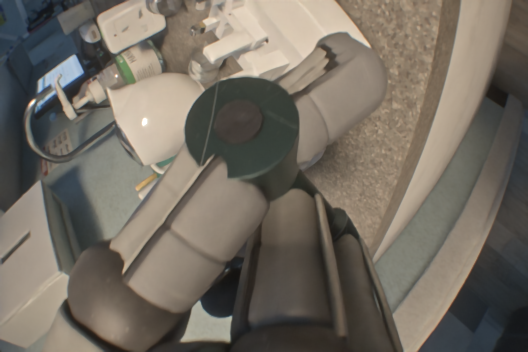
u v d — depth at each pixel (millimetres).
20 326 334
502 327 1175
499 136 558
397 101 130
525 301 934
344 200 232
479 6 131
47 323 389
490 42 261
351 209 231
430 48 96
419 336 347
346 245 66
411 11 91
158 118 284
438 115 168
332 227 72
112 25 247
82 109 650
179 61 340
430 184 400
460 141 518
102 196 628
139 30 274
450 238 429
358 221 233
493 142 551
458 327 1209
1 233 432
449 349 1139
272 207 58
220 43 118
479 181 490
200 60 227
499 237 1005
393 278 424
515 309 1025
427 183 347
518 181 796
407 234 470
